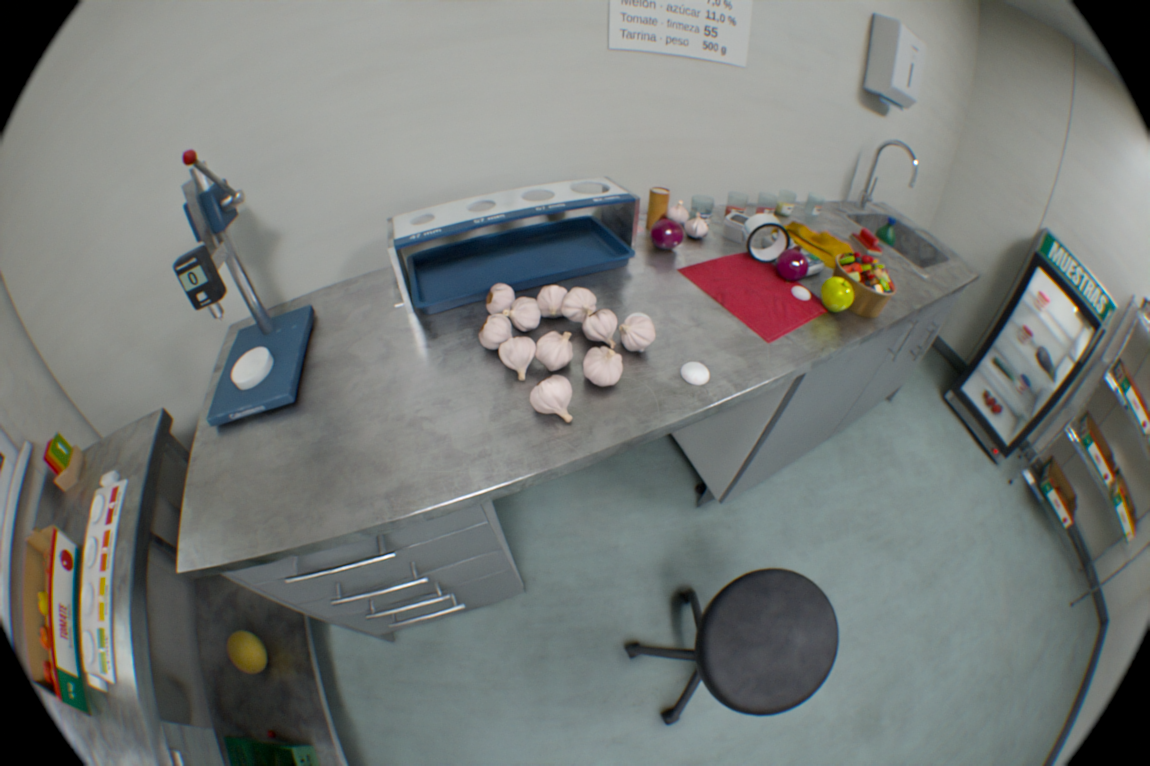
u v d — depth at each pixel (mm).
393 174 678
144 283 490
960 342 1819
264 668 705
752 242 910
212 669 630
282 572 481
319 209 650
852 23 673
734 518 1339
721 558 1235
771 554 1229
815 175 1130
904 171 1303
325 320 686
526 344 555
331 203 655
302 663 754
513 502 1395
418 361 605
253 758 459
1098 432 670
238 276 516
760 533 1290
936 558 1094
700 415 553
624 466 1504
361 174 646
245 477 439
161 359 621
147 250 455
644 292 734
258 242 620
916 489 1342
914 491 1337
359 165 631
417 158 677
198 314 628
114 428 602
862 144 1091
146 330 552
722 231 920
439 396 556
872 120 1012
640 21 605
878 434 1572
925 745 531
